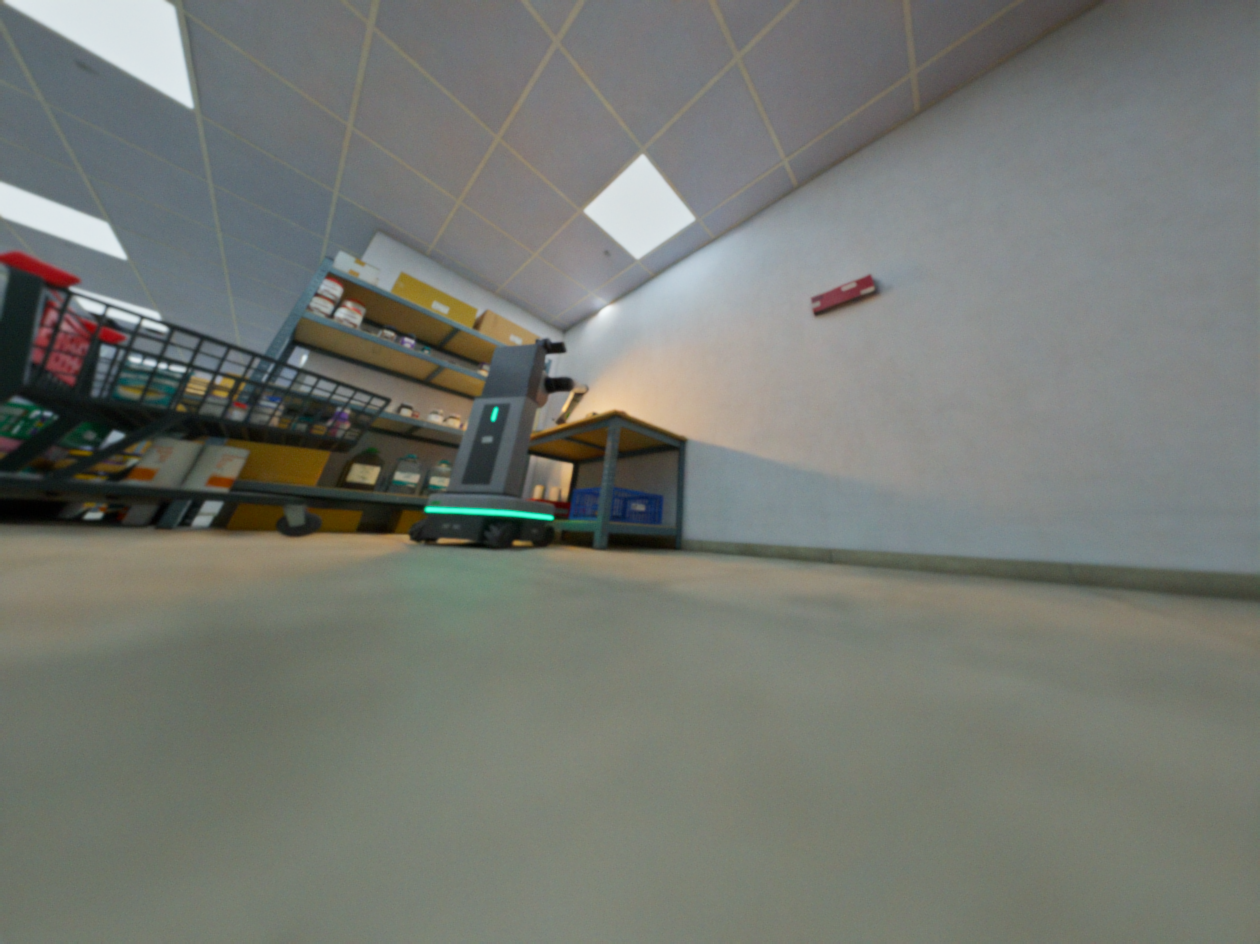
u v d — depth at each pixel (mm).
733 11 1427
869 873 85
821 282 1778
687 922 72
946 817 104
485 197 2292
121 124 1964
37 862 78
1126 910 79
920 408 1293
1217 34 1097
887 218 1650
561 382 1634
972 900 80
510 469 1302
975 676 220
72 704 139
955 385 1245
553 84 1691
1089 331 1063
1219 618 494
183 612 272
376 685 168
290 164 2141
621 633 274
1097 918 77
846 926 73
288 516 1260
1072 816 107
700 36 1503
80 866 77
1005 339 1194
